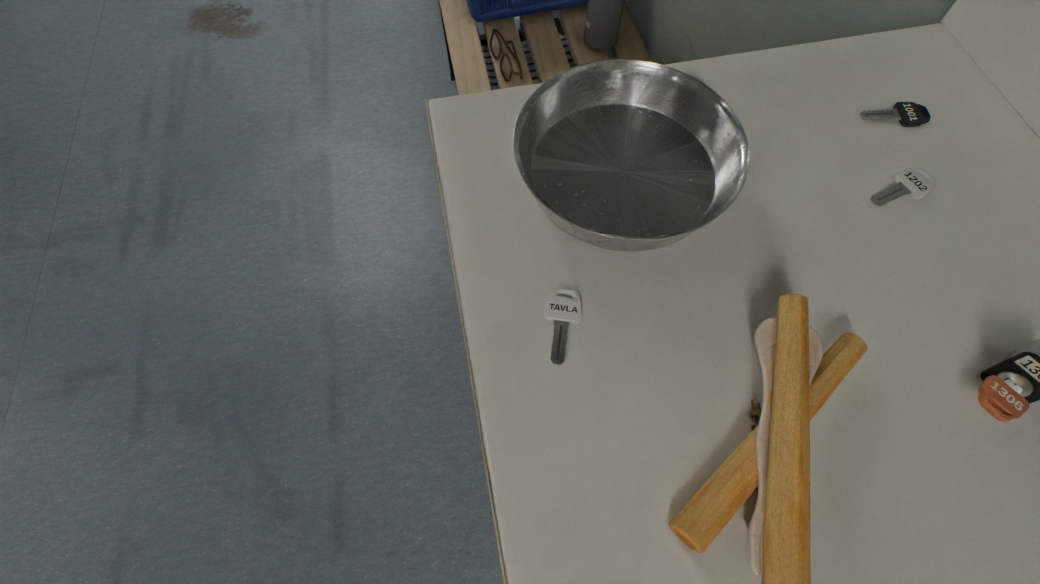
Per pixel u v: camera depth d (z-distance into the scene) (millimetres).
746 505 276
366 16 1822
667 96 375
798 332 273
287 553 1074
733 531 271
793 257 344
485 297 331
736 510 261
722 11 799
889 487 280
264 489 1129
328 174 1512
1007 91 404
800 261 343
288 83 1676
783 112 402
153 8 1840
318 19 1815
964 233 352
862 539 269
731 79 418
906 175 369
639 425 295
